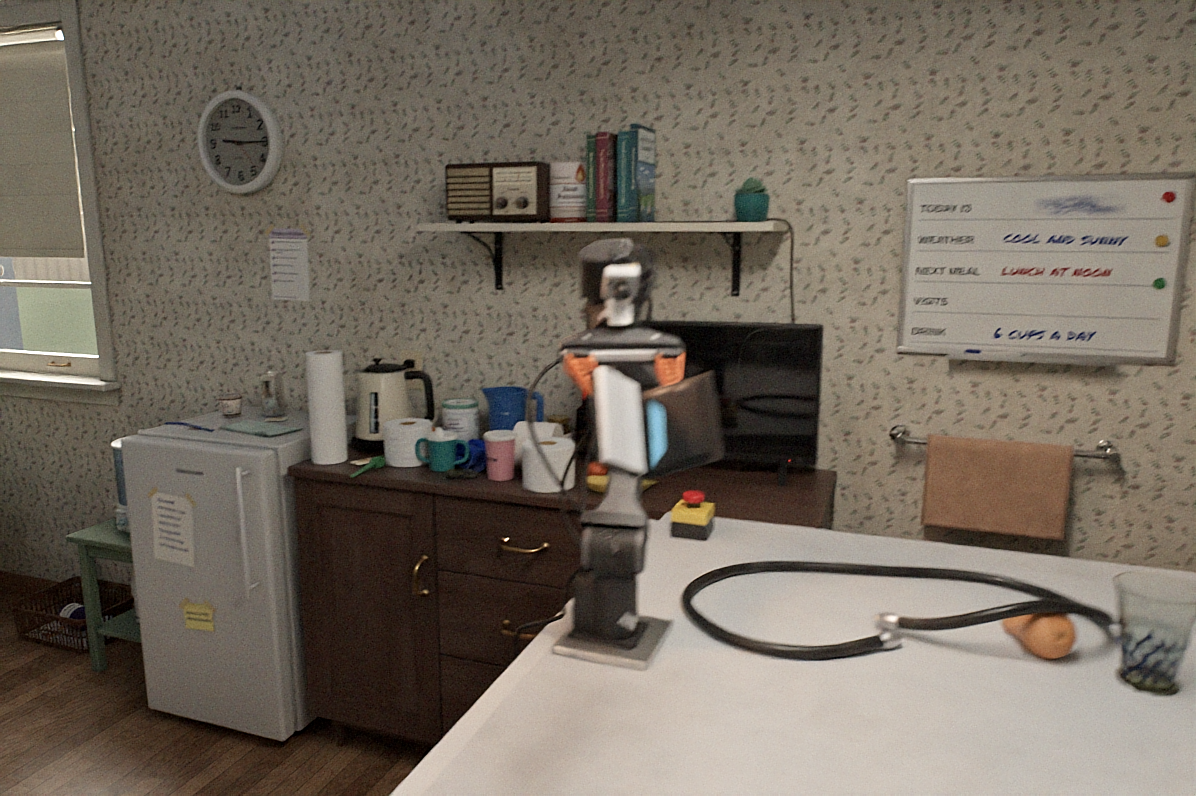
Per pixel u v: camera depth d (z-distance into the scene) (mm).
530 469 1924
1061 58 1813
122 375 2917
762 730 976
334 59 2419
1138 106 1780
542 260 2306
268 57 2494
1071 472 1945
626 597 1149
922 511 1995
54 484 3130
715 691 1059
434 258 2419
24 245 2976
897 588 1366
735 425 2037
